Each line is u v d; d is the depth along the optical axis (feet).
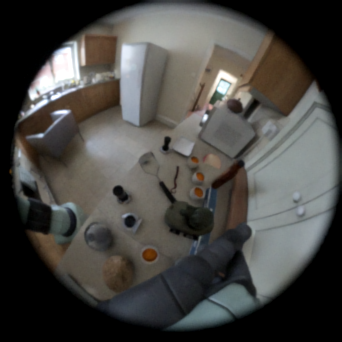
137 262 0.688
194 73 4.022
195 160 1.642
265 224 0.742
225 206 1.422
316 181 0.312
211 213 0.582
